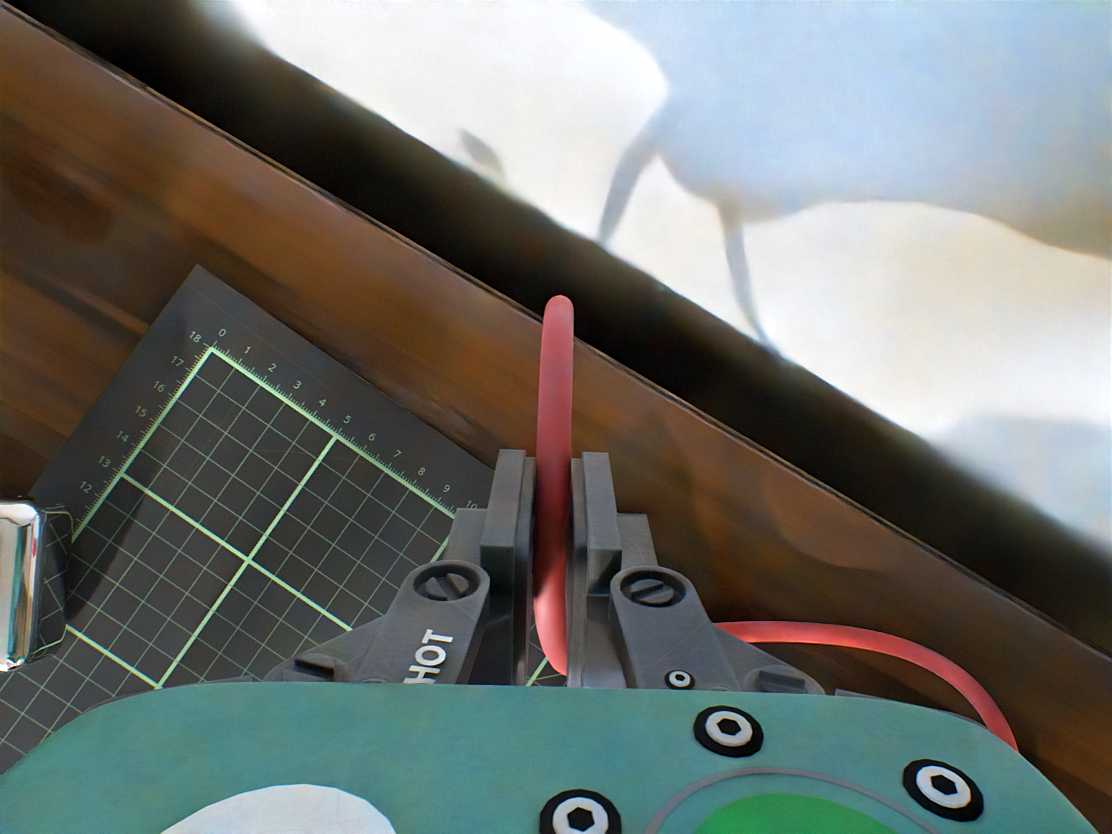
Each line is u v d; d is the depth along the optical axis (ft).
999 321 0.533
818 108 0.418
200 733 0.220
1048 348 0.531
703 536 0.851
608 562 0.366
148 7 0.968
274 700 0.237
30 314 0.804
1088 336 0.487
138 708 0.232
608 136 0.596
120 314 0.811
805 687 0.312
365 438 0.817
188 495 0.804
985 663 0.871
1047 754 0.874
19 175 0.806
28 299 0.804
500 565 0.366
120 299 0.811
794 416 1.167
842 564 0.861
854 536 0.863
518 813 0.192
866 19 0.339
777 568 0.856
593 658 0.360
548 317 0.524
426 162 0.947
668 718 0.235
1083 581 1.147
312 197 0.827
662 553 0.847
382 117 0.869
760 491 0.856
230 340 0.809
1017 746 0.872
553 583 0.480
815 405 1.034
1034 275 0.456
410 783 0.201
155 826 0.187
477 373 0.836
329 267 0.827
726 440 0.854
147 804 0.194
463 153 0.834
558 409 0.471
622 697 0.246
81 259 0.809
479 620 0.325
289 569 0.810
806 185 0.503
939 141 0.389
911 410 0.827
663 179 0.617
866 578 0.863
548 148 0.687
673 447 0.850
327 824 0.185
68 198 0.809
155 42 1.129
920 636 0.866
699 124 0.504
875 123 0.403
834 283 0.626
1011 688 0.873
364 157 1.098
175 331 0.805
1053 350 0.529
